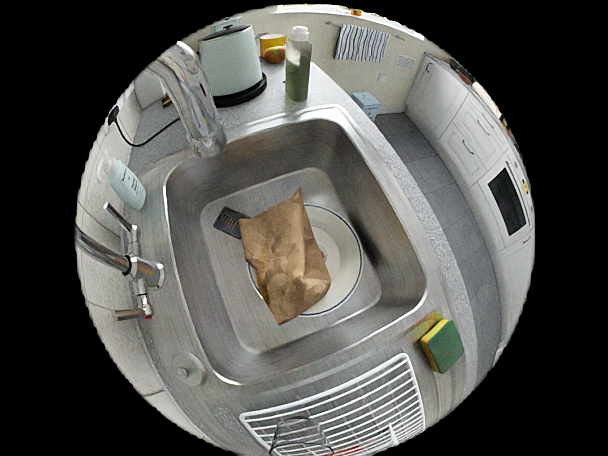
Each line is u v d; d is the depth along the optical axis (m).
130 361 0.174
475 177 1.236
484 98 0.736
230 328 0.417
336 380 0.265
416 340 0.288
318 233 0.508
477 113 0.886
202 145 0.114
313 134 0.459
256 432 0.217
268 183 0.549
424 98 1.361
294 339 0.432
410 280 0.365
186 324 0.271
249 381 0.255
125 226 0.233
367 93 1.384
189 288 0.318
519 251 0.876
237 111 0.416
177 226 0.358
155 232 0.313
